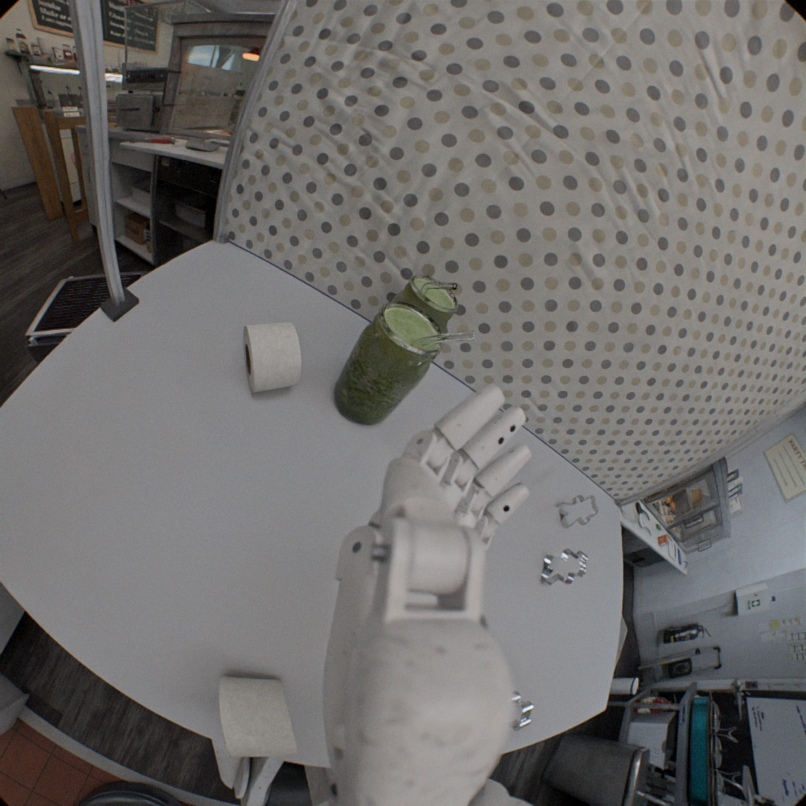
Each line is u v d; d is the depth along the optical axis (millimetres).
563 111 155
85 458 162
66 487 130
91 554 122
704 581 1038
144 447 219
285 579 238
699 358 304
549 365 463
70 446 151
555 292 364
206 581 193
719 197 109
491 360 500
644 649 1292
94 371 204
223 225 412
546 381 490
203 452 260
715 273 192
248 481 273
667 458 499
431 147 260
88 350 204
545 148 211
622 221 238
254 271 441
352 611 58
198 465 250
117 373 228
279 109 224
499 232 329
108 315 236
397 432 415
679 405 390
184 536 204
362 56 147
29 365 407
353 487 335
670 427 436
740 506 878
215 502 242
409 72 166
